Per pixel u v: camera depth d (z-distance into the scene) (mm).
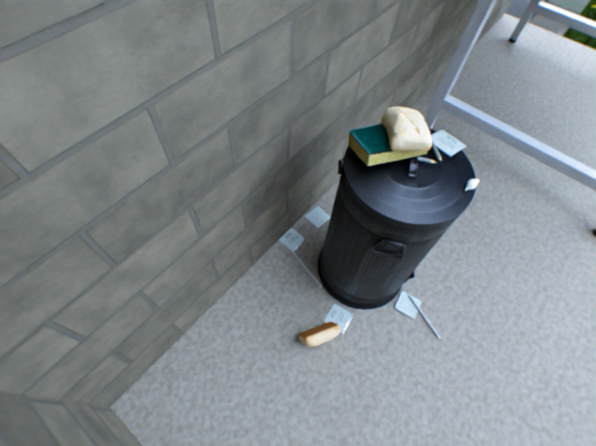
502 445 1012
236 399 1050
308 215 1387
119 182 554
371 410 1046
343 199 833
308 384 1077
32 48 359
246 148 783
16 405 626
